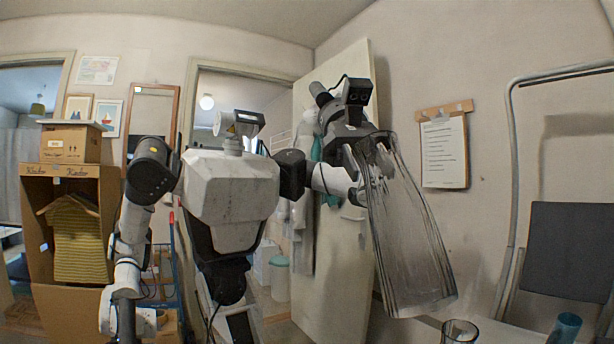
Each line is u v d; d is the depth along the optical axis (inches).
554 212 13.47
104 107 41.61
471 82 28.68
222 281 23.02
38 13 27.00
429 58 35.48
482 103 27.35
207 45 54.99
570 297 9.76
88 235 33.70
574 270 10.21
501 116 24.68
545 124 18.56
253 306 23.84
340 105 15.43
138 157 16.09
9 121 77.60
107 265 30.64
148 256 20.30
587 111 12.64
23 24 25.02
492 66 24.97
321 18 55.45
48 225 30.51
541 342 9.93
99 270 34.21
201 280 23.51
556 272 12.07
